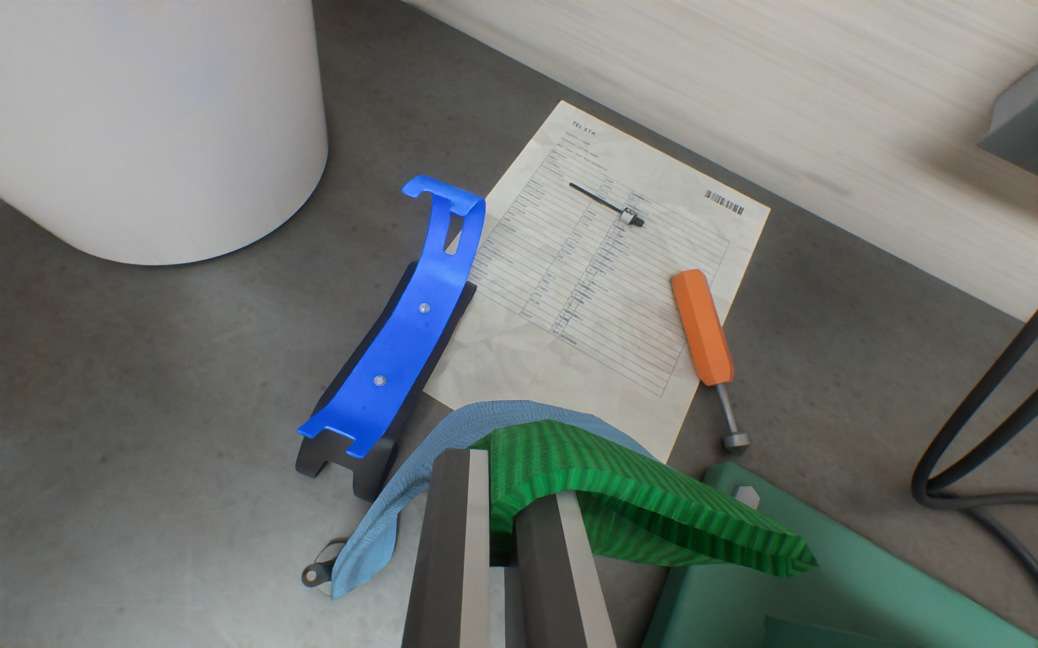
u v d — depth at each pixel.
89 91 0.218
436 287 0.358
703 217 0.440
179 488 0.302
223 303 0.353
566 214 0.422
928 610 0.299
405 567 0.300
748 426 0.365
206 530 0.295
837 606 0.294
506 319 0.375
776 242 0.439
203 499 0.301
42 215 0.299
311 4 0.311
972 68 0.332
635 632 0.301
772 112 0.419
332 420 0.273
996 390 0.405
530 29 0.472
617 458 0.083
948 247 0.433
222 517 0.298
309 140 0.356
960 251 0.430
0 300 0.334
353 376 0.304
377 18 0.491
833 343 0.404
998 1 0.301
